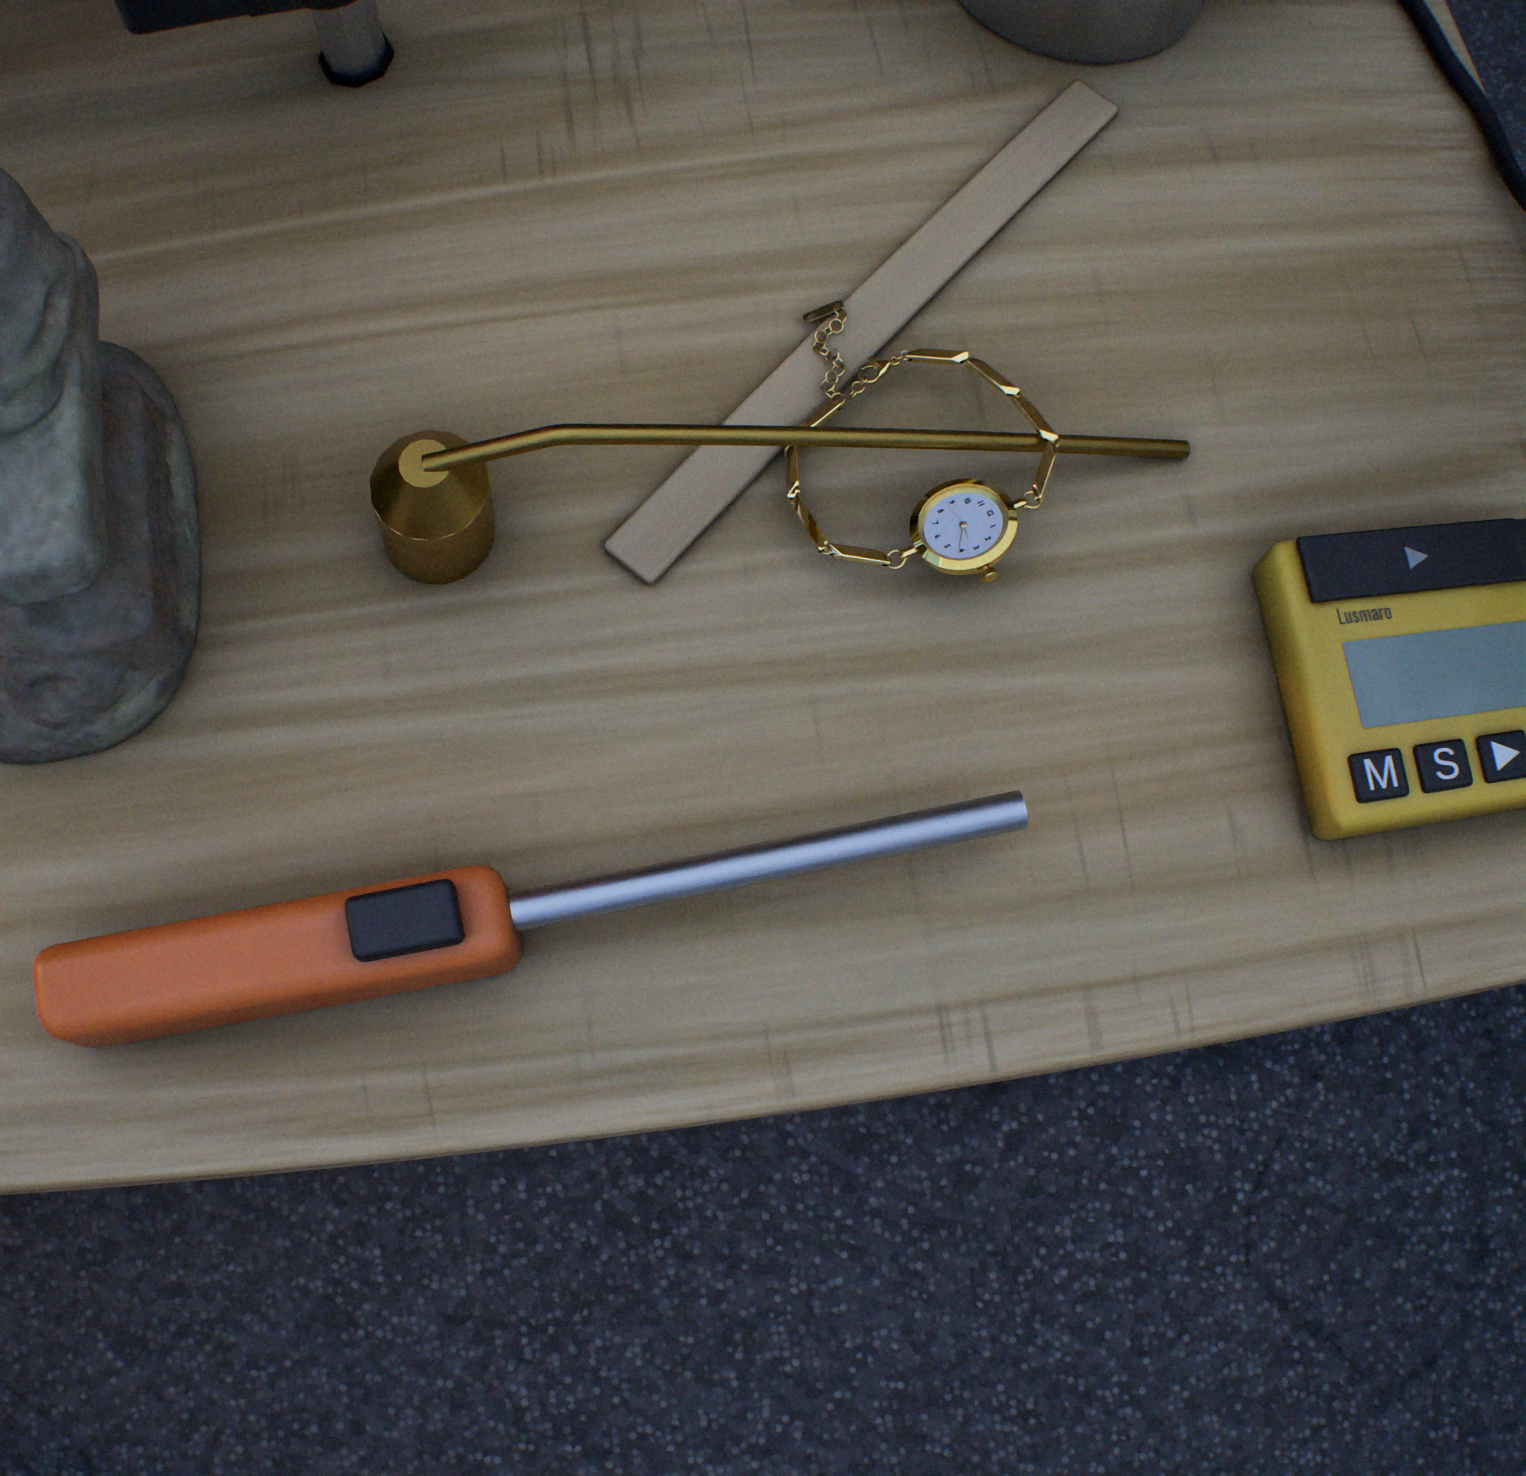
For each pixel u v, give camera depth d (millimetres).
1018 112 448
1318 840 395
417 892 346
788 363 418
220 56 444
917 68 451
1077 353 428
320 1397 1142
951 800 394
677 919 384
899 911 386
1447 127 457
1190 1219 1205
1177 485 419
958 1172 1209
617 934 382
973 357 410
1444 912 392
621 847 388
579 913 360
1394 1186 1217
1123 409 424
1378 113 457
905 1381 1166
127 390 369
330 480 409
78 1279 1154
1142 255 437
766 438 376
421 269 426
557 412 416
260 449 411
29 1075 366
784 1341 1170
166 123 437
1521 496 424
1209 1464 1155
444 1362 1155
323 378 416
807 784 394
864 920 386
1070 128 443
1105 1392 1168
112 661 362
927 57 452
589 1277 1177
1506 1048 1249
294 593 401
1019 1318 1181
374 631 399
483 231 430
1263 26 463
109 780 386
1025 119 448
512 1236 1182
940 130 445
